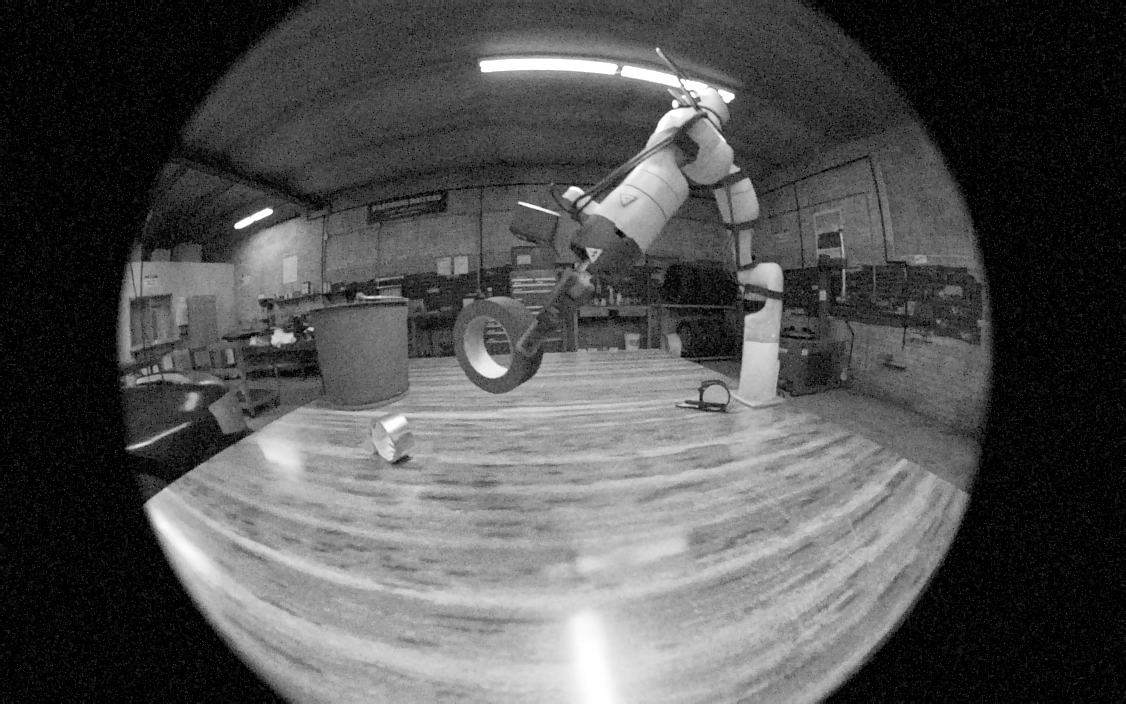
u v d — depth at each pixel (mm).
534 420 584
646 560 223
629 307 3990
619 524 279
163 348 1850
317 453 393
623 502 317
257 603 97
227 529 158
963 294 713
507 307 327
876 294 1914
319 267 3949
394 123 2097
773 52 946
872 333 2031
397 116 1992
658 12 953
